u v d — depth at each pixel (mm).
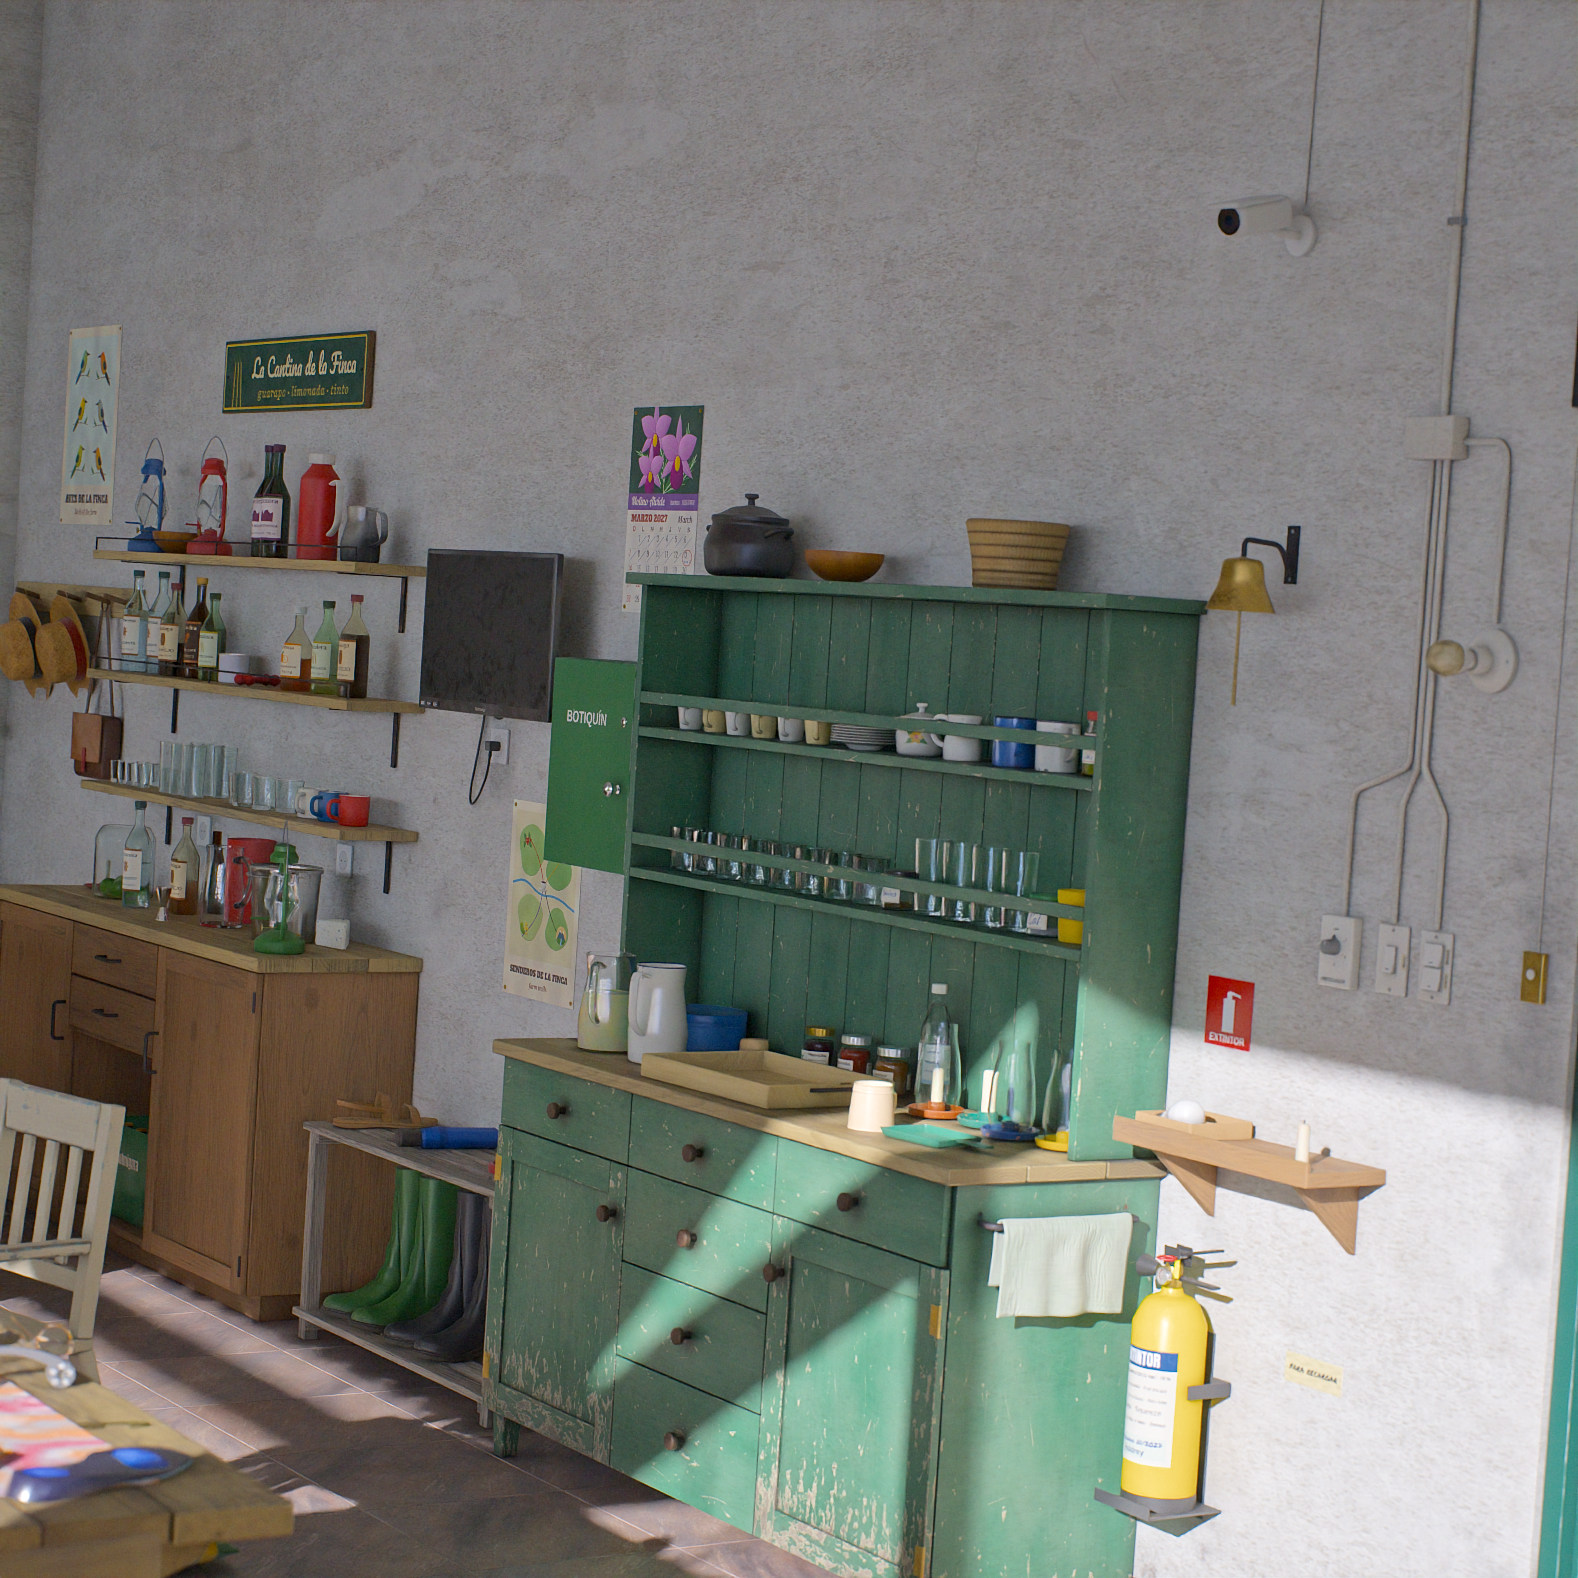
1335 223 5813
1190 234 6131
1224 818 6012
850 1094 6525
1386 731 5677
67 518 10581
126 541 10189
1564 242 5371
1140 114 6258
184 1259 8617
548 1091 7031
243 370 9468
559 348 8035
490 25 8362
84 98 10558
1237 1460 5940
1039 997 6419
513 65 8259
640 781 7308
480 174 8385
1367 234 5746
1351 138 5785
